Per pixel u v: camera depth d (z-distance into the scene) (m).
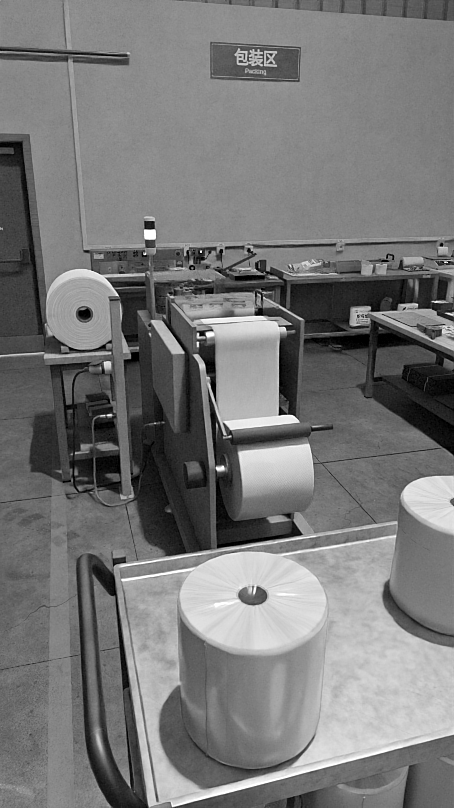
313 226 6.295
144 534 3.074
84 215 5.647
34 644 2.353
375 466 3.798
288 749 0.878
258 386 2.610
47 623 2.463
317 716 0.920
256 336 2.533
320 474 3.695
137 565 1.294
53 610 2.536
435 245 6.745
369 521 3.194
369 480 3.624
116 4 5.134
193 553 1.328
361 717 0.968
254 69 5.596
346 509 3.309
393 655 1.093
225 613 0.860
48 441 4.144
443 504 1.147
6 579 2.730
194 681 0.863
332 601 1.231
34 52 5.068
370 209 6.392
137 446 4.070
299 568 0.958
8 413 4.628
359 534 1.426
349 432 4.300
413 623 1.171
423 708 0.985
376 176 6.279
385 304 6.534
